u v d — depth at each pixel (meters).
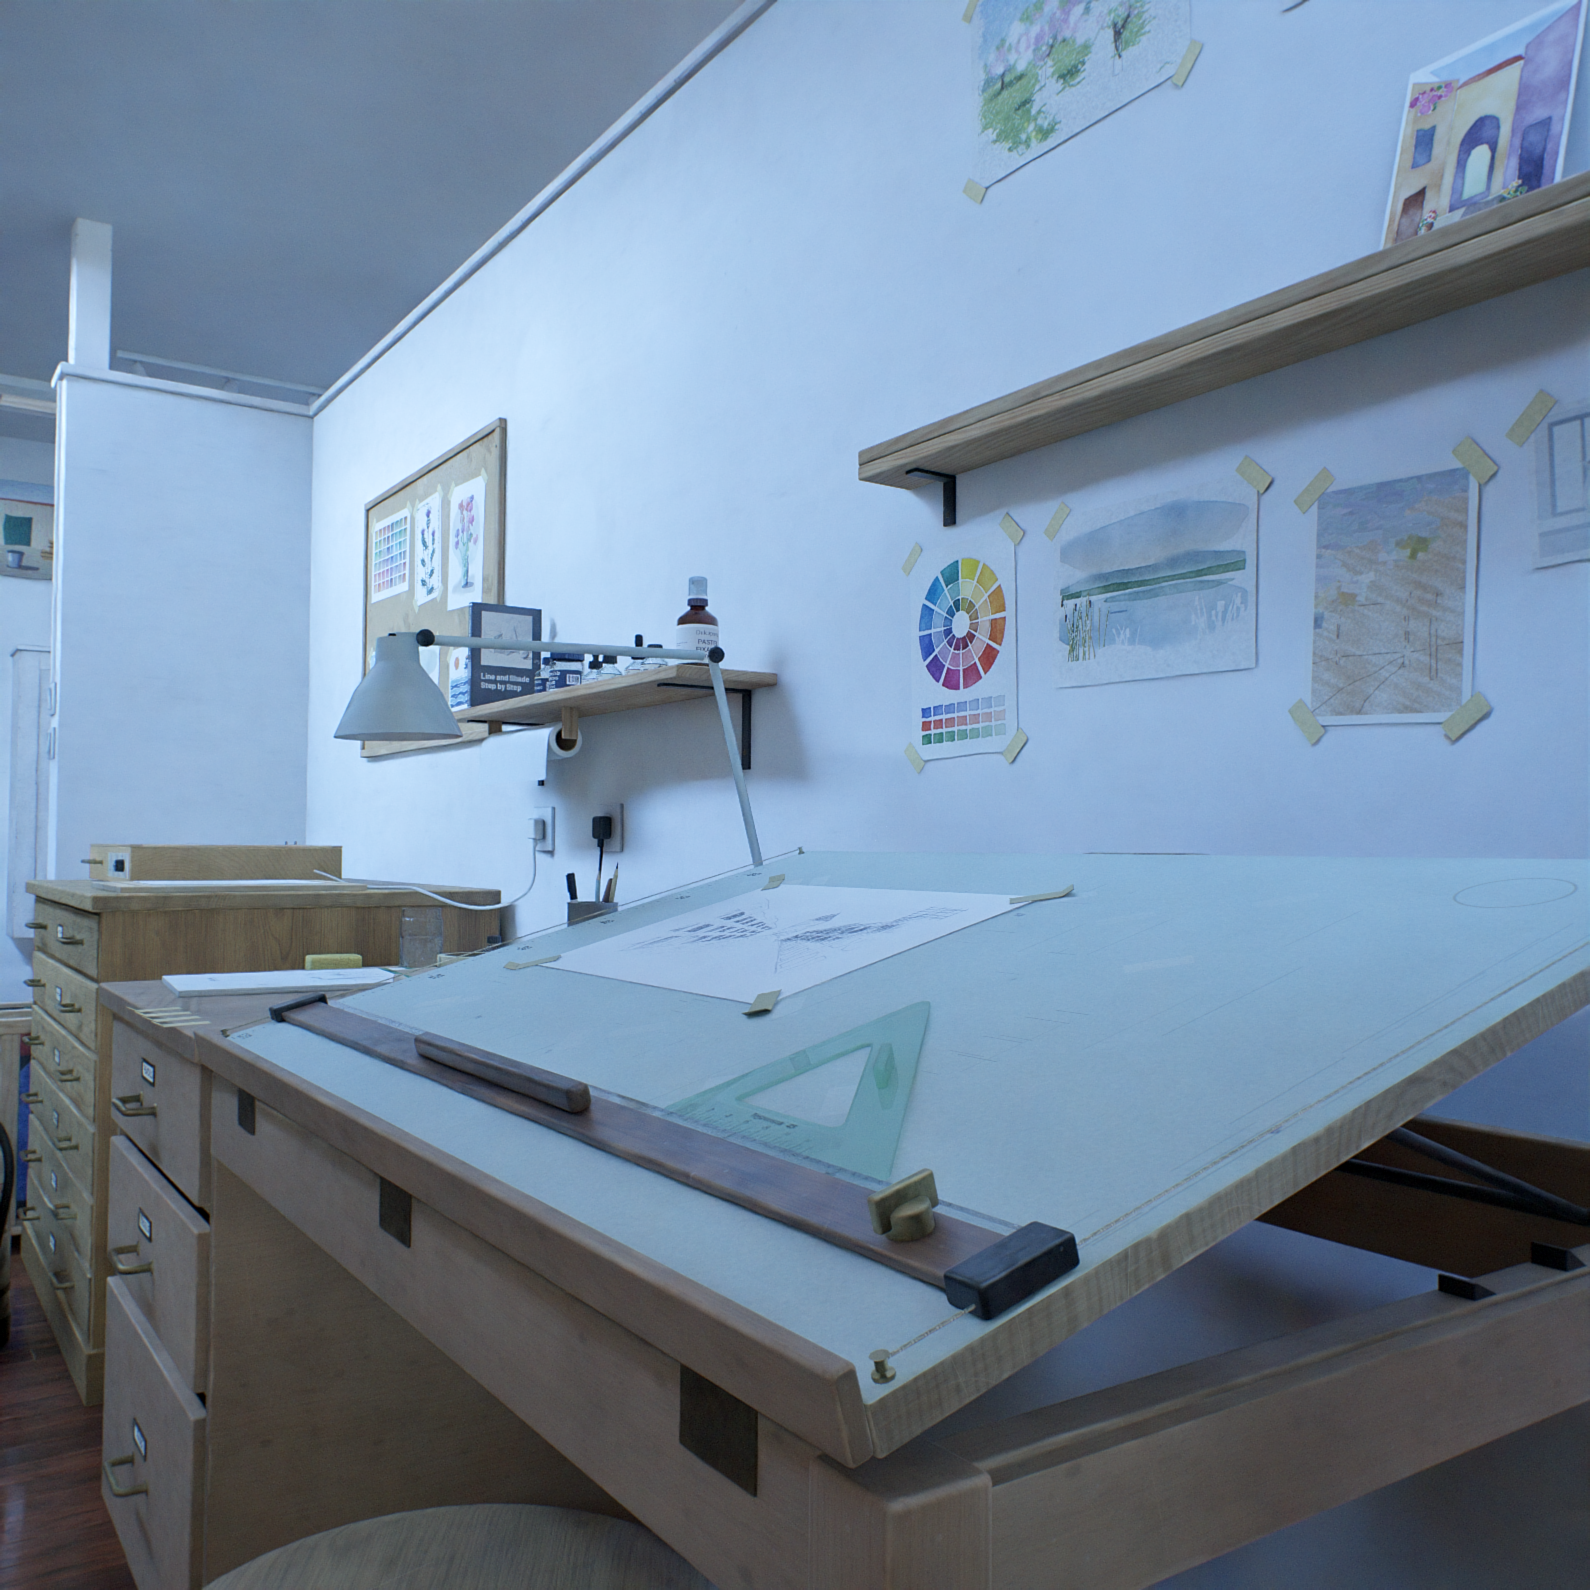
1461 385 1.168
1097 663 1.498
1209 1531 0.627
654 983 1.184
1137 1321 1.433
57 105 3.221
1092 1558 0.586
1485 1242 1.062
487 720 2.619
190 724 3.894
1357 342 1.245
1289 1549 1.278
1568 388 1.095
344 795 3.758
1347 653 1.249
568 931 1.534
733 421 2.136
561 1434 0.705
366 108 3.222
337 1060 1.156
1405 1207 1.117
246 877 2.903
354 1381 1.456
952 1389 0.503
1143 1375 1.425
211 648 3.929
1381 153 1.235
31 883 3.104
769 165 2.068
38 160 3.481
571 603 2.601
